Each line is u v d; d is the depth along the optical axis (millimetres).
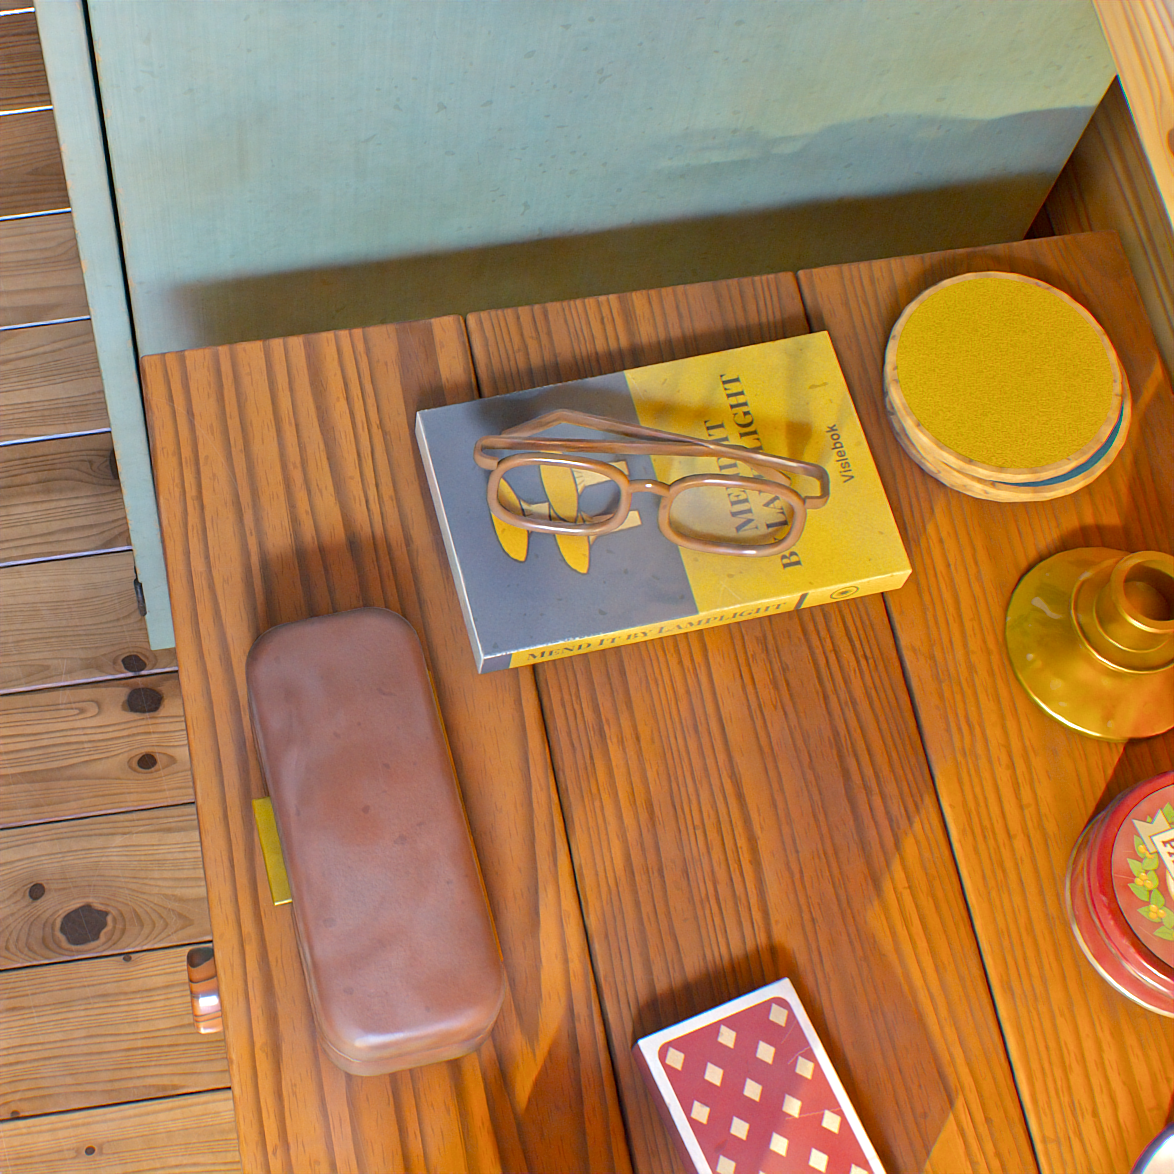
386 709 781
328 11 826
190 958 859
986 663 839
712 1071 759
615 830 816
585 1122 772
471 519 849
